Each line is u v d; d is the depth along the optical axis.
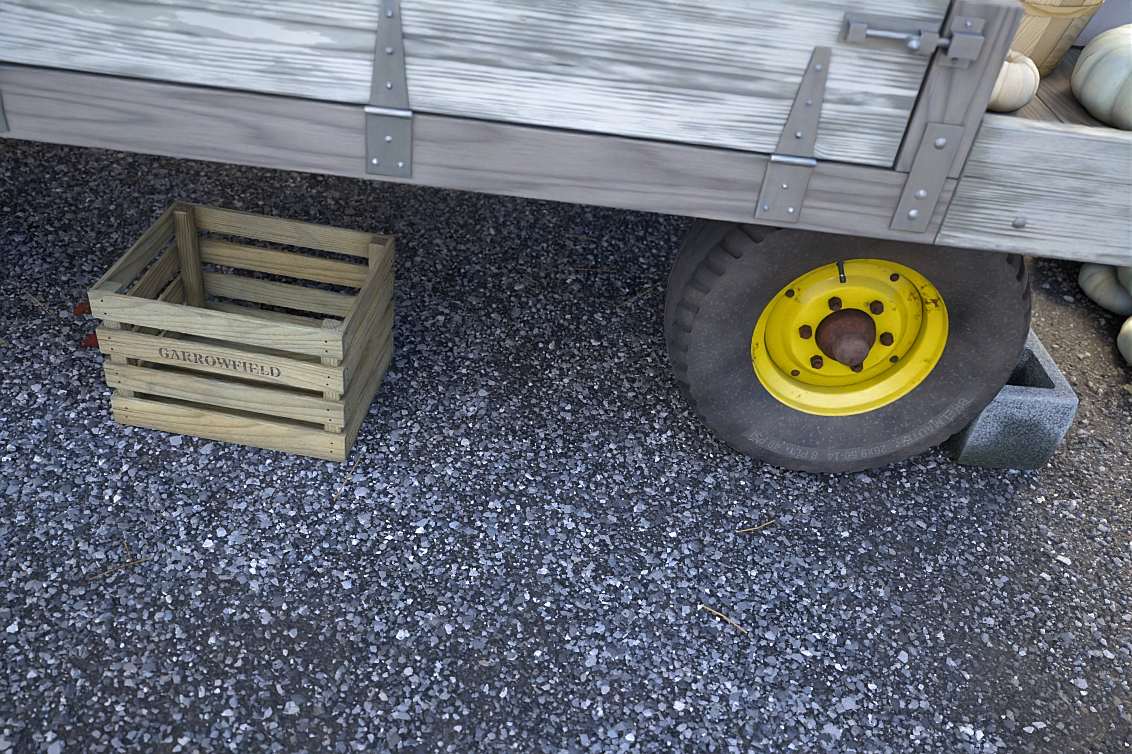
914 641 1.680
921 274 1.689
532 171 1.320
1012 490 2.018
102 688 1.435
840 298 1.757
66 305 2.146
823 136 1.280
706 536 1.816
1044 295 2.689
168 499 1.733
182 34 1.218
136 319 1.707
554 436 1.991
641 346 2.276
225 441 1.859
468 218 2.648
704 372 1.787
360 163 1.319
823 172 1.311
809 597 1.731
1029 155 1.290
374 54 1.228
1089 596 1.812
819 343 1.795
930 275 1.682
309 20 1.204
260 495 1.769
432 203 2.698
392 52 1.221
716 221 1.721
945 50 1.204
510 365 2.161
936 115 1.259
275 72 1.245
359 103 1.268
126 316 1.706
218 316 1.680
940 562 1.836
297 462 1.845
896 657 1.648
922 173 1.305
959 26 1.188
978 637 1.703
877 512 1.924
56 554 1.613
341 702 1.462
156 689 1.444
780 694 1.555
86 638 1.493
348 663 1.516
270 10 1.197
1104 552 1.909
